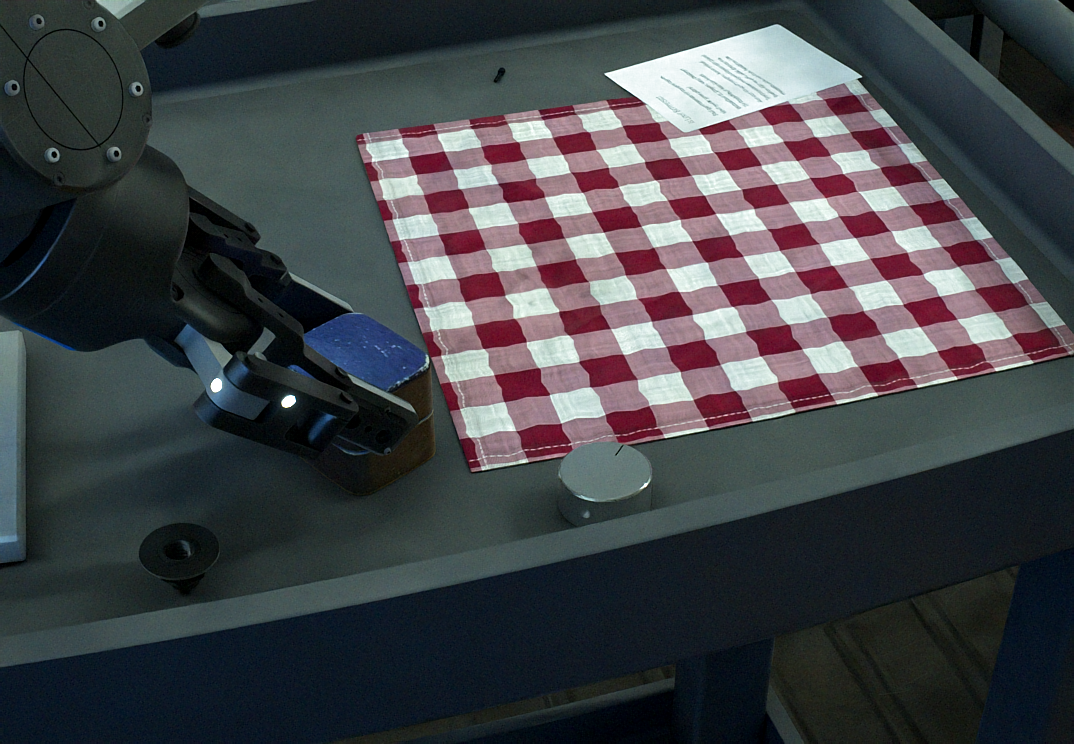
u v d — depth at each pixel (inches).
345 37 37.68
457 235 32.20
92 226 21.54
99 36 19.67
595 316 29.91
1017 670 29.58
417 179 33.94
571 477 25.36
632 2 39.38
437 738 49.51
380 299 30.52
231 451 26.92
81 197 21.43
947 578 24.90
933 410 27.43
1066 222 30.73
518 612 22.49
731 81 37.17
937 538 24.36
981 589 66.18
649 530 22.67
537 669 23.14
